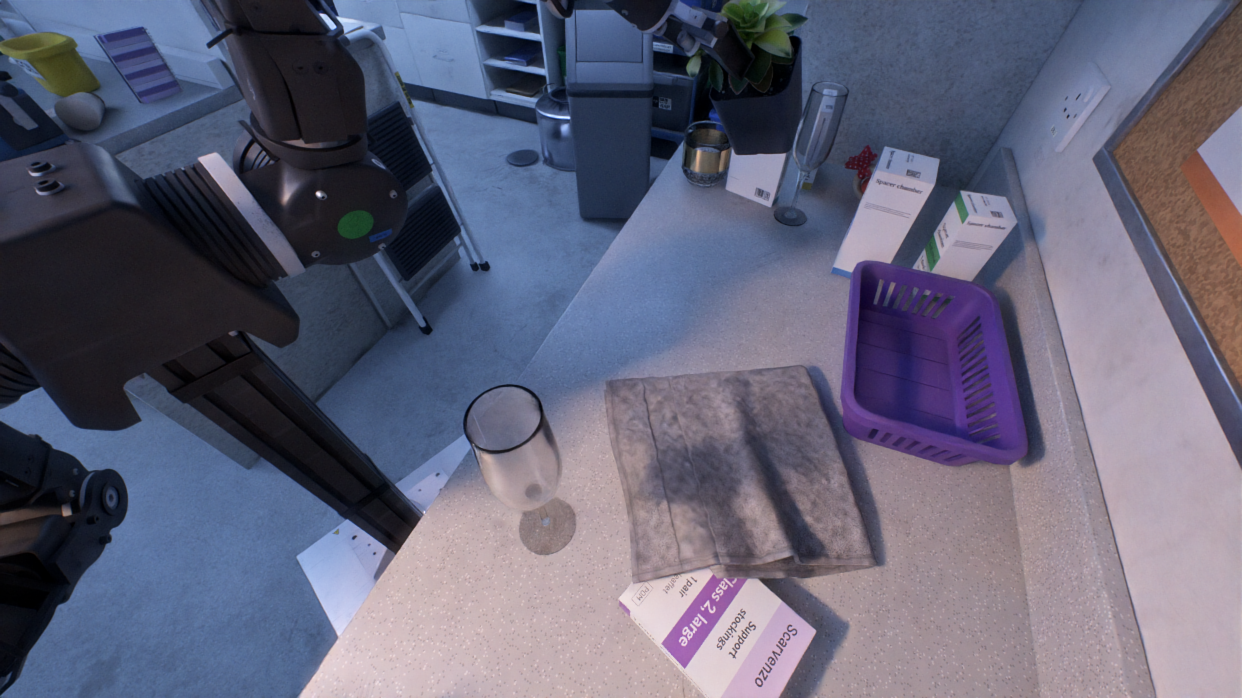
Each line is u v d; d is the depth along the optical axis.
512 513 0.477
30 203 0.272
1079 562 0.390
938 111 0.901
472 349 1.787
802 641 0.386
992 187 0.801
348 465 0.572
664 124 2.614
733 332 0.644
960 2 0.779
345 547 0.872
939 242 0.646
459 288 2.002
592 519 0.475
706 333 0.642
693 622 0.393
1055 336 0.530
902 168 0.597
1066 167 0.632
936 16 0.803
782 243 0.774
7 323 0.271
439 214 1.760
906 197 0.600
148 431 1.534
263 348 1.385
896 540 0.468
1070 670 0.368
